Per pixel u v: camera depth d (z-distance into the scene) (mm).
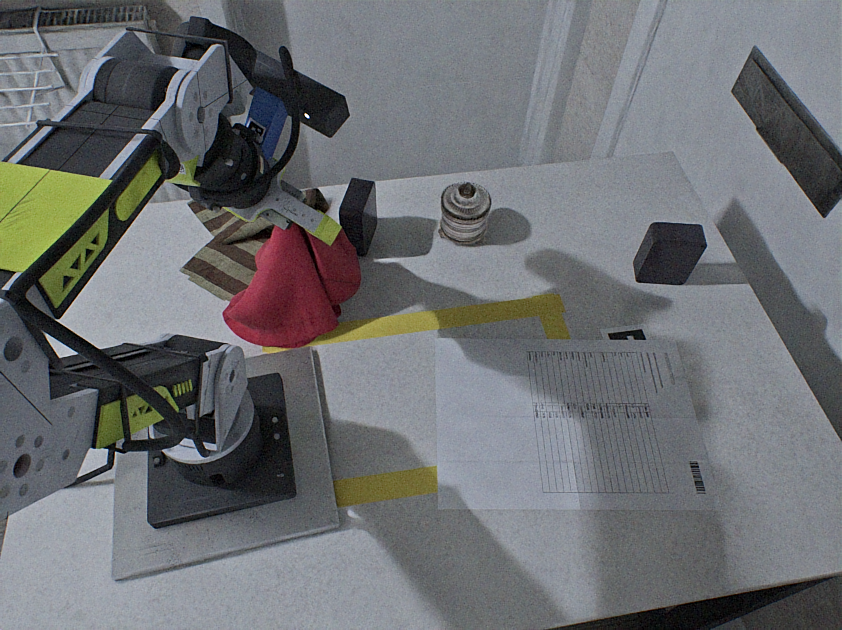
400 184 935
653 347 787
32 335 310
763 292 1084
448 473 688
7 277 311
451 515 663
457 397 740
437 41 1668
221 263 834
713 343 794
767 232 1053
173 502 637
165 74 425
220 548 628
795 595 1115
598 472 694
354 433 711
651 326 805
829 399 971
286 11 1529
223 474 630
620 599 622
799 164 952
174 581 620
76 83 1392
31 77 1368
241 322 757
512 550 645
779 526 668
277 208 578
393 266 848
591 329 800
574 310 816
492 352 776
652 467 699
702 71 1166
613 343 788
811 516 675
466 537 651
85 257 345
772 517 673
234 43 498
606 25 1498
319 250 718
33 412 325
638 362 774
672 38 1245
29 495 334
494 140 1980
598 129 1614
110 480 674
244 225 846
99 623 598
